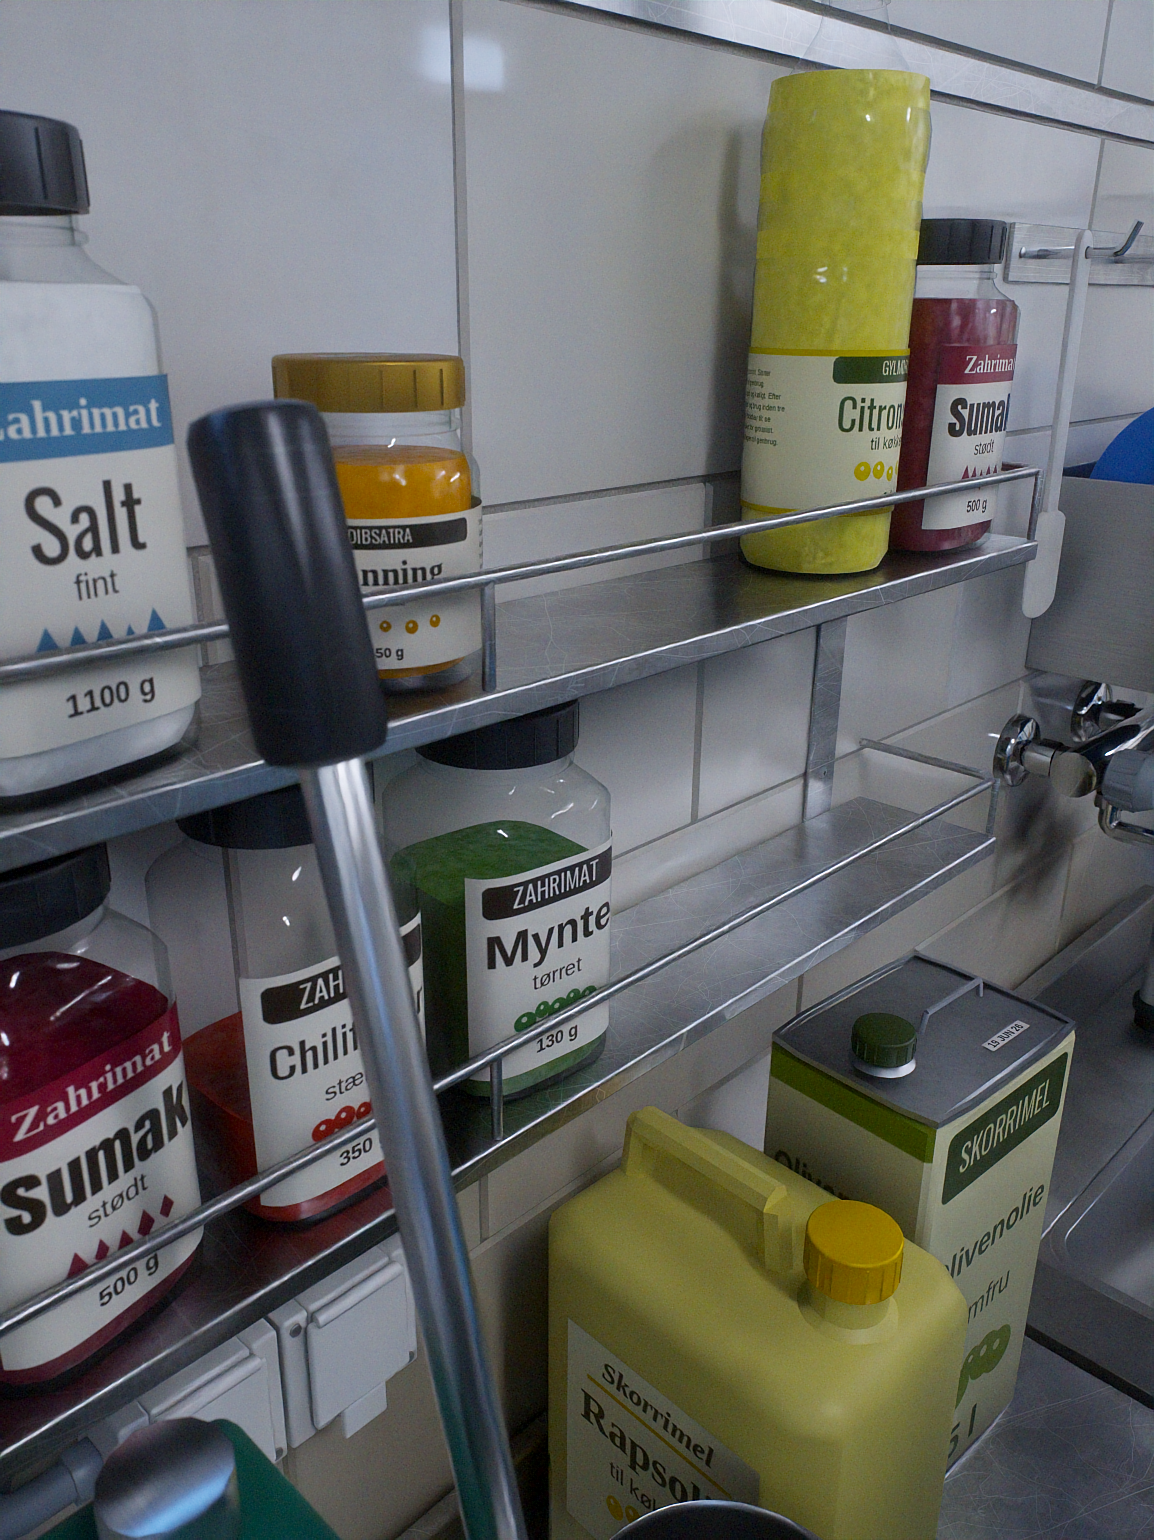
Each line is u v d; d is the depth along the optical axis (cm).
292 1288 43.3
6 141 29.2
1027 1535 74.2
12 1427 37.2
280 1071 42.0
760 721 74.8
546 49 50.6
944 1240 67.6
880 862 75.1
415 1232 26.6
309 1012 41.9
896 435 60.2
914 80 54.3
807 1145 70.8
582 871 50.5
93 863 36.3
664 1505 61.8
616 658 47.5
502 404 53.7
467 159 49.2
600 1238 62.7
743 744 74.1
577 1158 72.5
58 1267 36.9
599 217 55.0
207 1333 40.9
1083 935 125.4
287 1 42.3
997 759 101.0
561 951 51.0
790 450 59.3
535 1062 51.9
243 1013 41.2
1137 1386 84.5
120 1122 37.7
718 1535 54.4
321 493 23.6
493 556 55.6
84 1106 36.4
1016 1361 81.0
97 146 39.0
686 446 63.3
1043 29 78.0
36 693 32.0
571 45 51.5
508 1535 28.0
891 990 76.1
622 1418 62.6
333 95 44.3
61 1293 36.6
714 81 58.1
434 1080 46.5
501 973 49.4
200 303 42.7
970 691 95.0
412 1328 58.0
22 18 36.6
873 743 83.0
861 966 93.4
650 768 68.0
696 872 74.0
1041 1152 74.0
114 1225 38.3
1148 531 91.7
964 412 64.2
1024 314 85.8
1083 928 129.0
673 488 63.8
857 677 81.9
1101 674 96.8
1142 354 102.1
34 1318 36.2
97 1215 37.7
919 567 64.3
